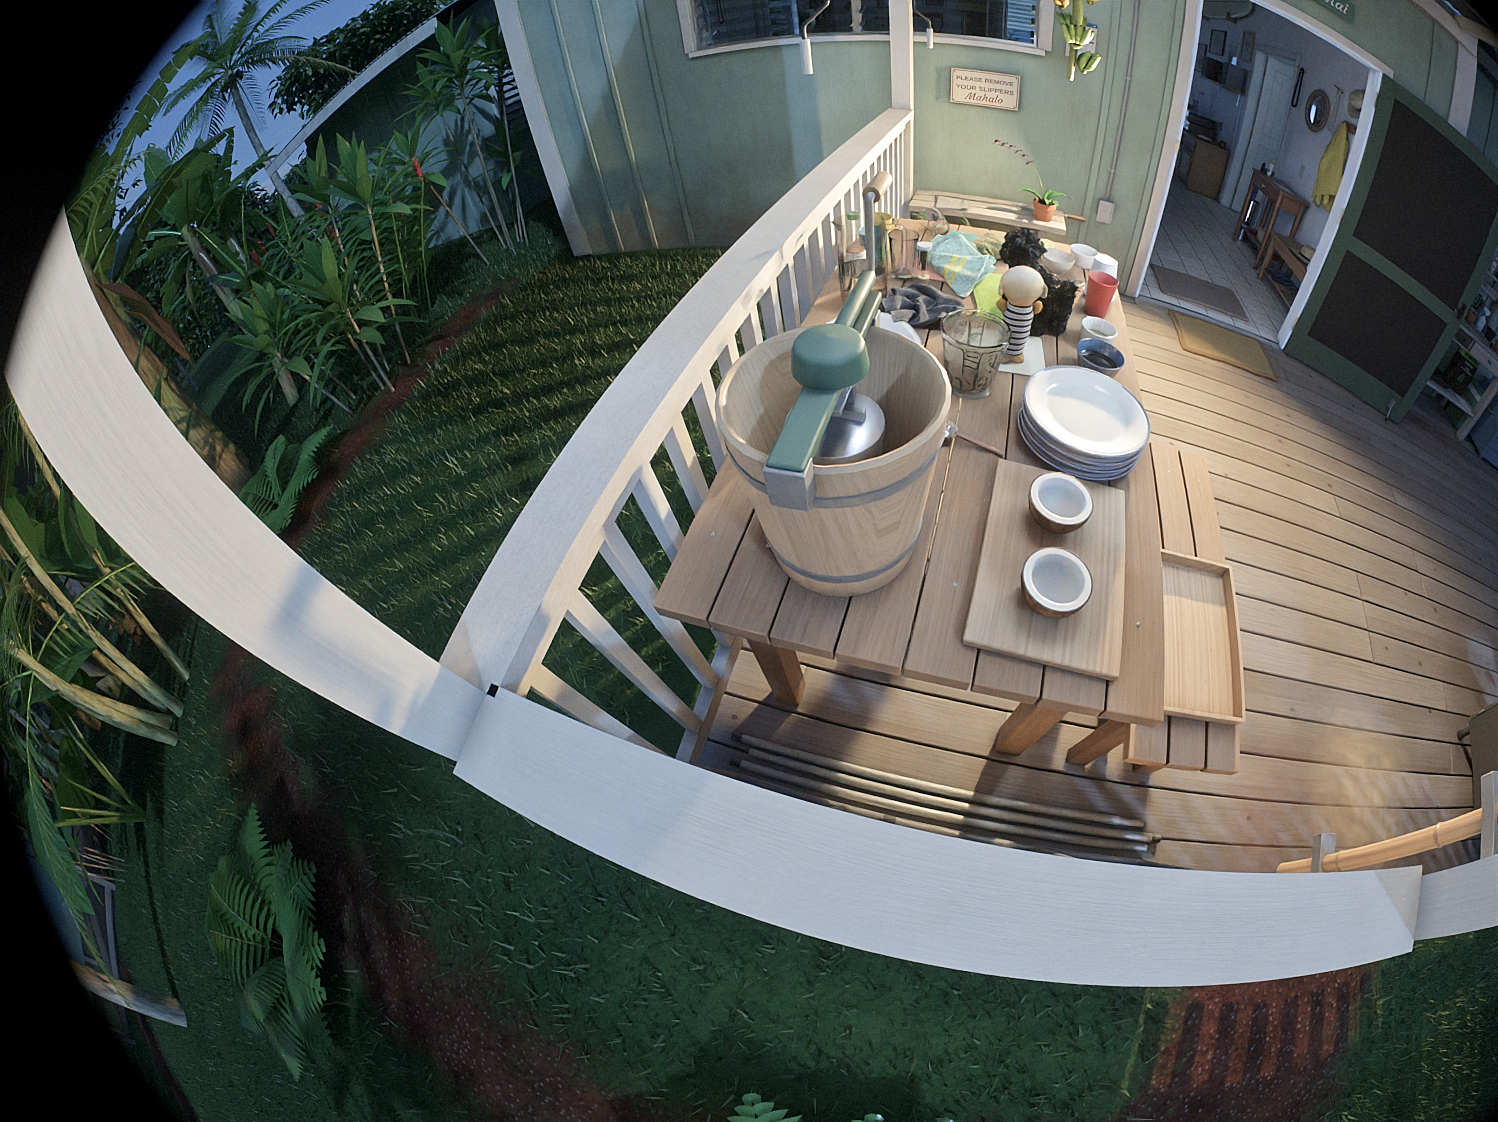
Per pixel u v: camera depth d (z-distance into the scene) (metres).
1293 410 2.058
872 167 1.692
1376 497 1.749
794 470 0.506
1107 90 1.598
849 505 0.585
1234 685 0.957
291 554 0.272
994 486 0.876
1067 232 2.386
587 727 0.515
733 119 2.261
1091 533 0.816
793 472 0.507
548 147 2.467
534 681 0.664
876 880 0.429
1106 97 1.633
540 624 0.604
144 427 0.112
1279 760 1.252
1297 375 2.220
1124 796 1.280
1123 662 0.719
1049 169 2.106
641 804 0.473
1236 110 2.935
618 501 0.788
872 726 1.450
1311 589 1.541
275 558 0.256
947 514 0.872
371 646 0.369
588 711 0.809
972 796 1.306
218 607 0.203
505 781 0.484
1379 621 1.430
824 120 2.193
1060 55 1.533
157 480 0.134
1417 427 2.038
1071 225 2.341
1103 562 0.787
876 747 1.418
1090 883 0.406
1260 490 1.792
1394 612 1.437
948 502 0.885
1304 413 2.048
